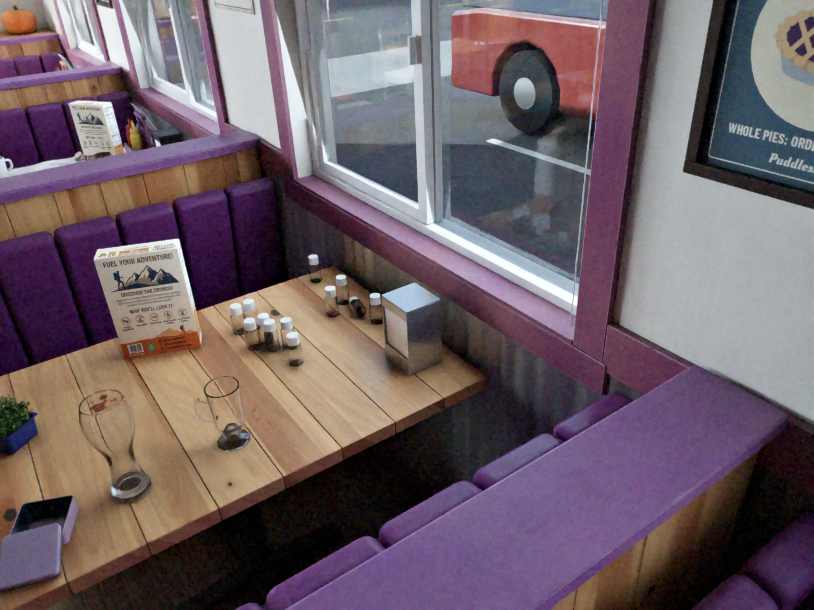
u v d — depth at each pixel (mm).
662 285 1144
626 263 1195
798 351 976
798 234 920
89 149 3254
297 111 2194
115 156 2304
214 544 2149
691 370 1107
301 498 2308
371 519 2215
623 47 1034
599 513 851
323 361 1736
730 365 1082
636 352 1221
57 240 2048
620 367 1268
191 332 1789
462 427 1894
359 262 2094
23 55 5234
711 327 1089
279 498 2312
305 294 2055
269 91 2260
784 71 862
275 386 1649
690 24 951
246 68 2362
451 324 1761
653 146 1068
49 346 2209
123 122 3881
